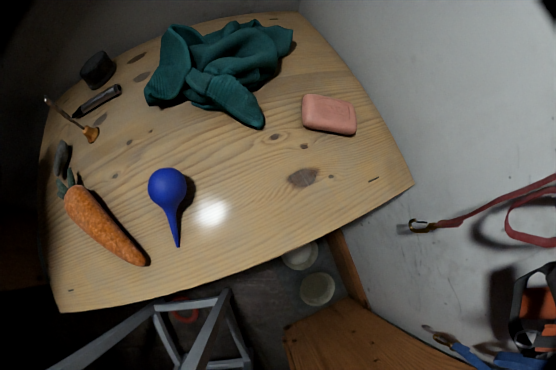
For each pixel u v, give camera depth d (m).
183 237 0.215
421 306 0.348
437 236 0.280
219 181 0.240
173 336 0.636
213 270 0.212
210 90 0.211
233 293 0.753
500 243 0.145
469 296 0.202
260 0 0.324
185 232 0.217
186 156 0.239
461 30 0.106
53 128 0.192
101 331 0.514
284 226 0.240
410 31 0.179
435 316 0.296
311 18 0.365
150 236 0.206
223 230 0.226
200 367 0.224
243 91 0.215
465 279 0.215
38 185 0.160
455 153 0.205
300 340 0.597
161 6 0.225
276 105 0.280
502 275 0.134
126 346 0.539
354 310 0.668
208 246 0.218
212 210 0.230
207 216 0.227
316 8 0.327
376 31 0.235
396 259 0.427
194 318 0.666
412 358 0.279
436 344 0.282
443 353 0.227
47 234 0.151
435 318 0.296
